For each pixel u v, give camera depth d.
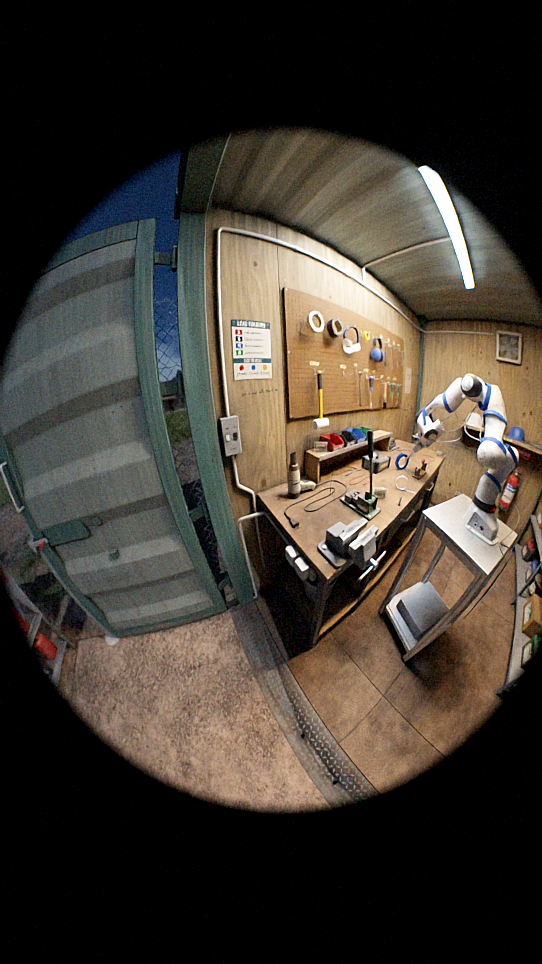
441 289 0.869
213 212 0.411
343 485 1.071
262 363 0.831
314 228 0.622
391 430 1.769
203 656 0.876
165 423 0.671
